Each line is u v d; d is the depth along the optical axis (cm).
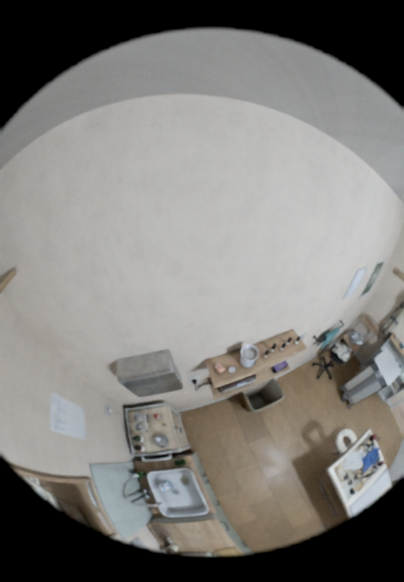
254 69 7.8
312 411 157.2
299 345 99.3
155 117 22.4
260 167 38.5
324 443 115.3
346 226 64.7
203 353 90.6
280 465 107.1
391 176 34.1
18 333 34.7
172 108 21.7
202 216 44.1
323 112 17.1
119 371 65.7
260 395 186.8
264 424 155.5
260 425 155.1
